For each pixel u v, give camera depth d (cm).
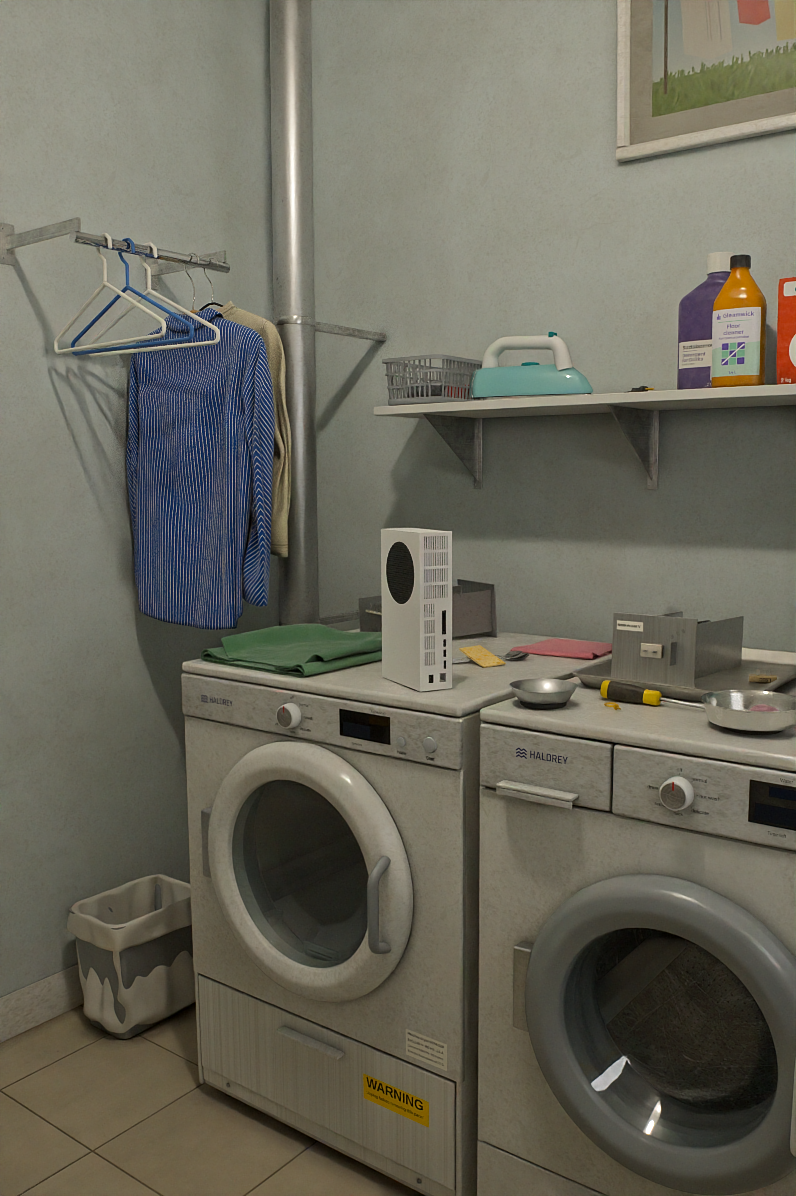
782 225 211.3
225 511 235.0
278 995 199.3
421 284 267.8
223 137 277.5
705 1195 147.6
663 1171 145.5
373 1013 184.4
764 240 213.9
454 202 259.3
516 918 163.5
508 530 258.9
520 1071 165.8
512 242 250.4
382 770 177.6
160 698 272.8
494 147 250.8
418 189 265.6
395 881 173.2
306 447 248.9
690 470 228.6
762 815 136.8
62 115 237.2
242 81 281.5
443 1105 176.5
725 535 225.1
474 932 174.0
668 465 231.6
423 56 260.7
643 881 145.8
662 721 154.0
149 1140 202.7
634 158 228.5
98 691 256.6
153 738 271.7
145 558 253.9
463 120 255.4
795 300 187.6
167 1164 195.4
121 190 252.1
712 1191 141.5
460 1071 173.6
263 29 286.5
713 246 220.6
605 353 238.3
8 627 235.2
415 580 175.1
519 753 159.5
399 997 180.2
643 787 147.3
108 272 250.8
